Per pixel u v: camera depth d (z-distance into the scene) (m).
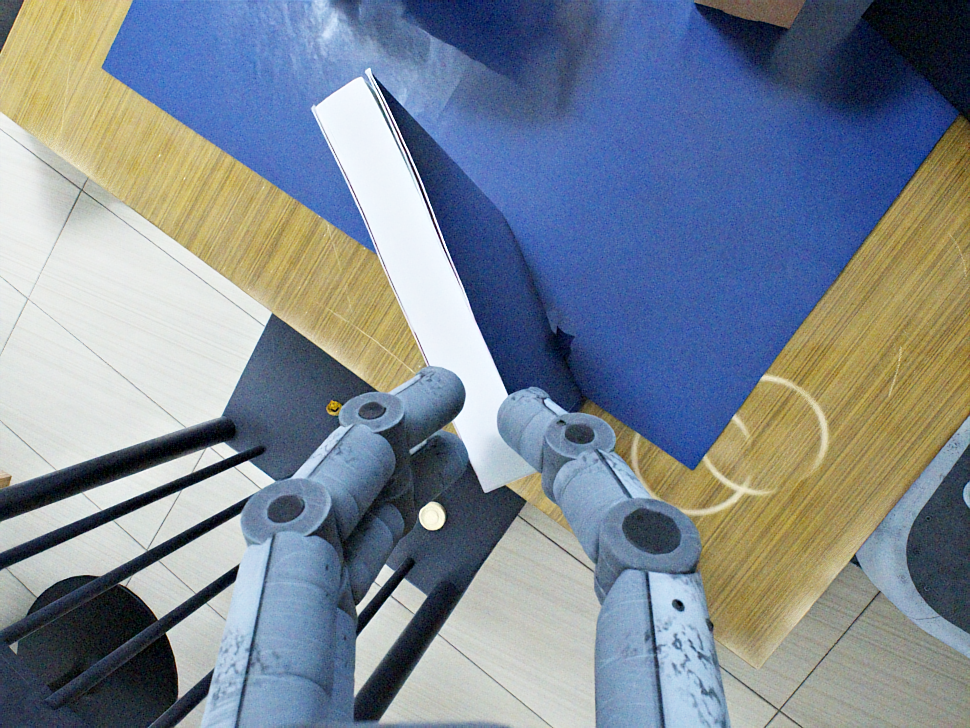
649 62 0.370
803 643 1.037
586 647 1.130
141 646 0.479
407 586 1.218
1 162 1.449
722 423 0.365
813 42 0.347
